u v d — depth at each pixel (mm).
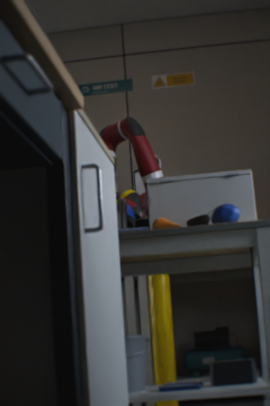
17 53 1067
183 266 2993
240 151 4944
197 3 5035
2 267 1390
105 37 5290
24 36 1072
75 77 5255
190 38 5184
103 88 5196
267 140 4932
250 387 2343
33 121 1130
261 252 2314
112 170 1868
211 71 5103
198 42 5168
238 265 2958
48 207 1344
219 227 2348
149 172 3345
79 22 5227
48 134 1225
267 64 5051
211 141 4992
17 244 1396
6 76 999
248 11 5162
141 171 3365
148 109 5113
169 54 5181
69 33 5343
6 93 992
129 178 5025
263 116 4973
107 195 1748
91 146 1590
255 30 5121
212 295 4762
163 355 3379
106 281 1616
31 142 1181
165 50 5195
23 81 1089
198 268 2981
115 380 1603
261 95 5008
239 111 5007
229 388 2386
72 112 1441
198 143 5003
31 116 1120
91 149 1586
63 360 1278
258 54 5078
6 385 1339
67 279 1309
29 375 1336
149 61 5193
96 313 1460
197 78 5108
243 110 5005
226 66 5094
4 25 1008
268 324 2261
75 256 1376
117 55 5244
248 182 2568
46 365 1336
